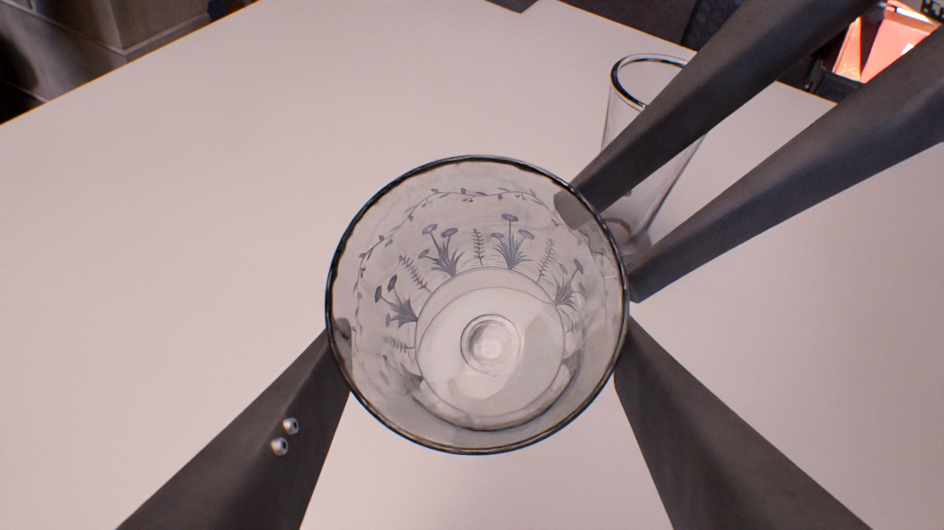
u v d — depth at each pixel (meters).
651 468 0.129
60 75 1.227
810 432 0.455
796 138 0.176
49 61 1.216
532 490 0.400
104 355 0.425
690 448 0.106
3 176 0.521
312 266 0.499
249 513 0.093
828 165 0.174
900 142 0.176
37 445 0.380
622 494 0.406
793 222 0.610
